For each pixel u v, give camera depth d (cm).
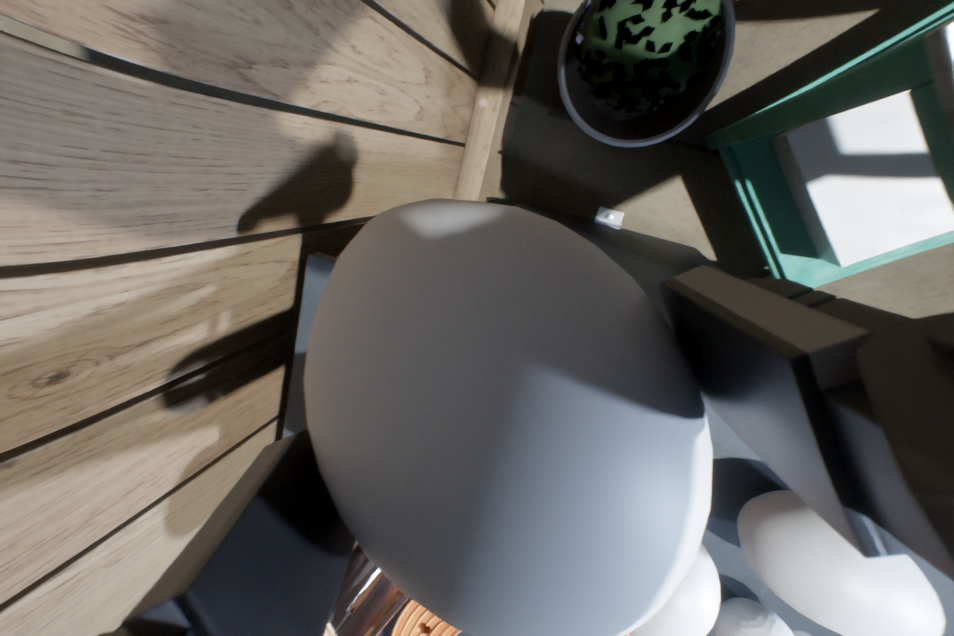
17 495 30.9
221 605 5.9
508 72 84.2
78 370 30.8
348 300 7.2
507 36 82.4
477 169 89.2
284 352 52.0
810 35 107.4
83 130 27.2
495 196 131.3
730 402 7.0
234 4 33.5
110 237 29.9
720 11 73.1
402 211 8.2
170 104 31.0
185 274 36.0
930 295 114.2
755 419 6.3
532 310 6.4
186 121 32.3
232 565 6.2
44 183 26.3
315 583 7.6
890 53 42.1
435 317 6.4
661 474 6.4
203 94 33.1
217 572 6.0
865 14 105.4
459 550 6.3
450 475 6.1
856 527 5.2
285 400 55.4
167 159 31.8
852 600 27.2
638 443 6.3
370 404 6.5
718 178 117.4
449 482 6.1
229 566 6.2
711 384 7.6
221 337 41.8
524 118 124.6
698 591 30.2
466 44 74.5
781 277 107.4
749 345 5.5
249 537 6.7
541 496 6.0
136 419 36.1
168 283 34.8
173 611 5.6
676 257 94.4
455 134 82.1
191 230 35.3
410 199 71.9
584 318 6.5
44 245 27.1
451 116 77.7
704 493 7.2
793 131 90.7
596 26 70.7
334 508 8.8
